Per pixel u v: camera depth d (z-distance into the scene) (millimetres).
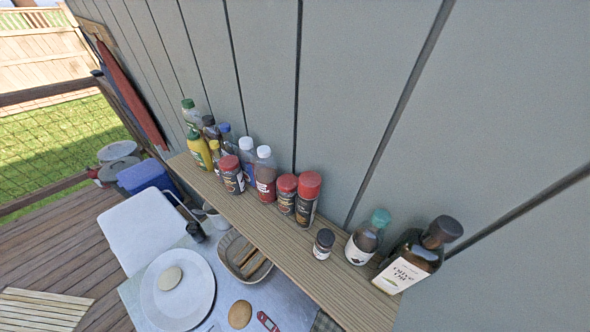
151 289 833
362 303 424
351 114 337
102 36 980
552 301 291
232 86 520
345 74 305
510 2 173
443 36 212
